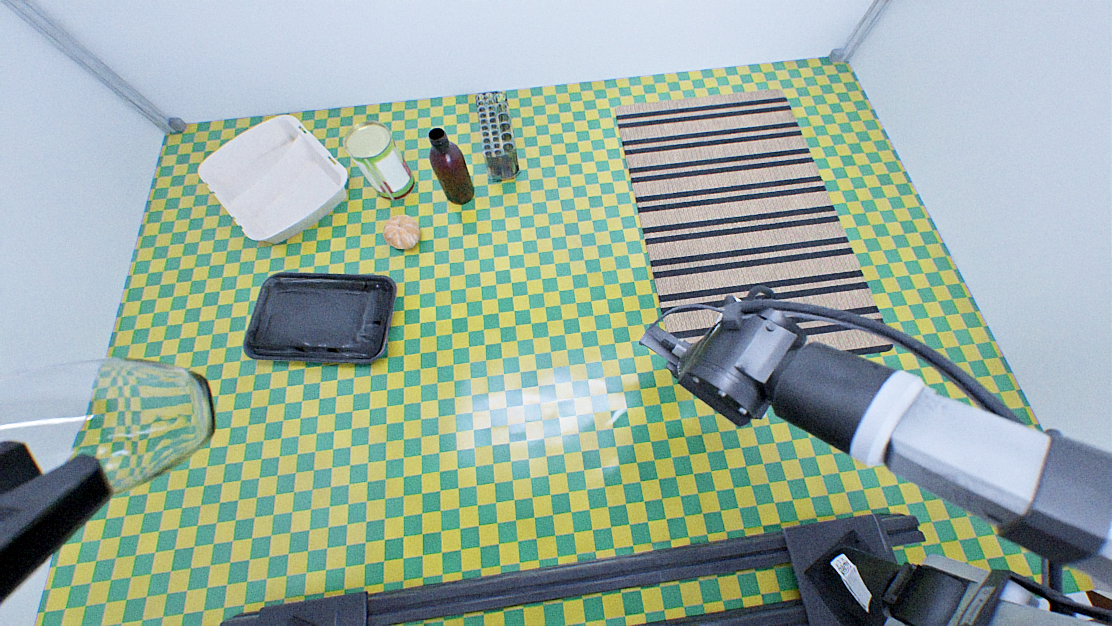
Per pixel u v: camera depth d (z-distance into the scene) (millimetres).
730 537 511
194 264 650
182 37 613
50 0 548
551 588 468
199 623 483
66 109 588
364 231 670
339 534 515
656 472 538
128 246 651
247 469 542
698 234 659
